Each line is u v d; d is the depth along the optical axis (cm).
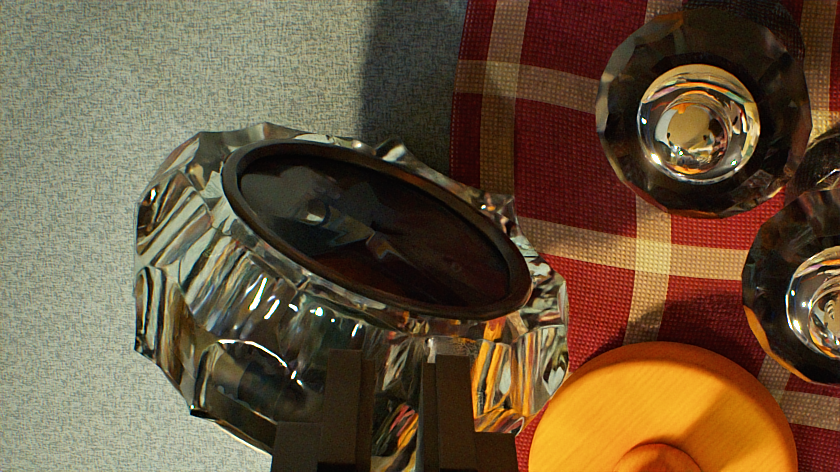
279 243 44.6
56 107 57.7
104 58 56.7
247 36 55.5
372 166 52.3
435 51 54.5
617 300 56.3
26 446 63.0
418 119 55.4
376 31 54.6
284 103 56.1
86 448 62.5
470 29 53.9
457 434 23.2
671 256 55.4
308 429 24.7
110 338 60.6
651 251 55.4
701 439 55.3
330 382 24.3
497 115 54.8
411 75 54.9
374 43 54.8
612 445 56.1
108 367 61.0
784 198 53.8
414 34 54.4
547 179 55.2
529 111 54.5
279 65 55.7
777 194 53.8
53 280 60.2
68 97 57.5
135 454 62.1
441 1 53.8
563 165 54.9
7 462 63.4
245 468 61.4
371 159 52.4
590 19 52.9
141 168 57.9
